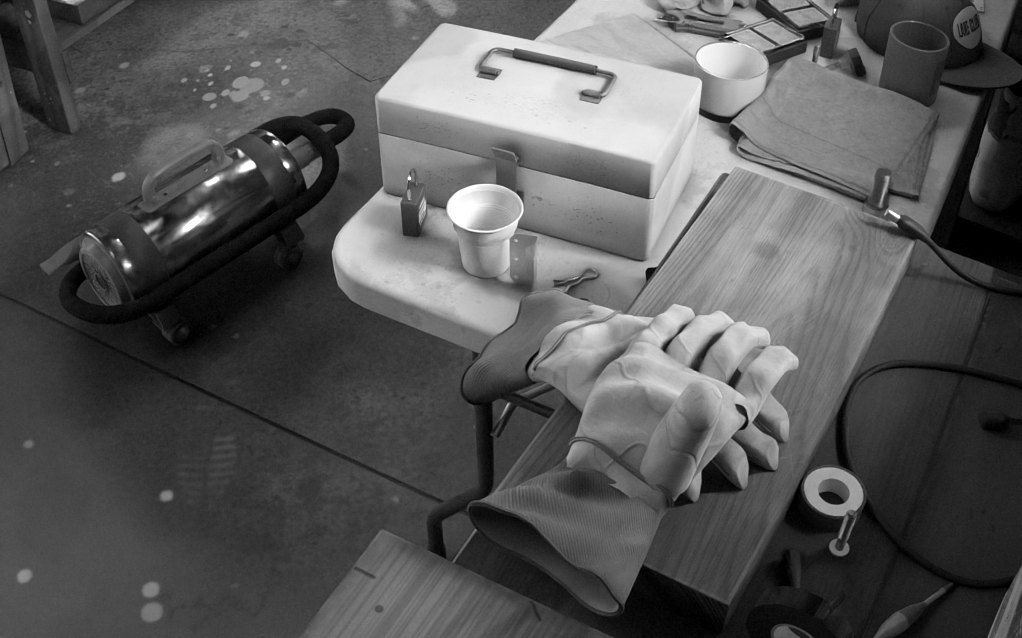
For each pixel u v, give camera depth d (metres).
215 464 2.057
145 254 2.103
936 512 0.837
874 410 0.906
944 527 0.827
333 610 0.754
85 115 2.836
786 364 0.806
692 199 1.344
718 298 0.942
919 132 1.416
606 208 1.239
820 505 0.826
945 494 0.847
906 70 1.424
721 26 1.583
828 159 1.375
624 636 0.779
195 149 2.151
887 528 0.822
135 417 2.139
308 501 1.997
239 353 2.241
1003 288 0.990
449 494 1.998
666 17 1.611
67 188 2.629
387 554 0.783
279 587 1.880
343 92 2.842
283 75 2.910
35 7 2.504
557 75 1.282
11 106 2.631
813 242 0.987
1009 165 2.213
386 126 1.289
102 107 2.856
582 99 1.246
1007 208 2.309
